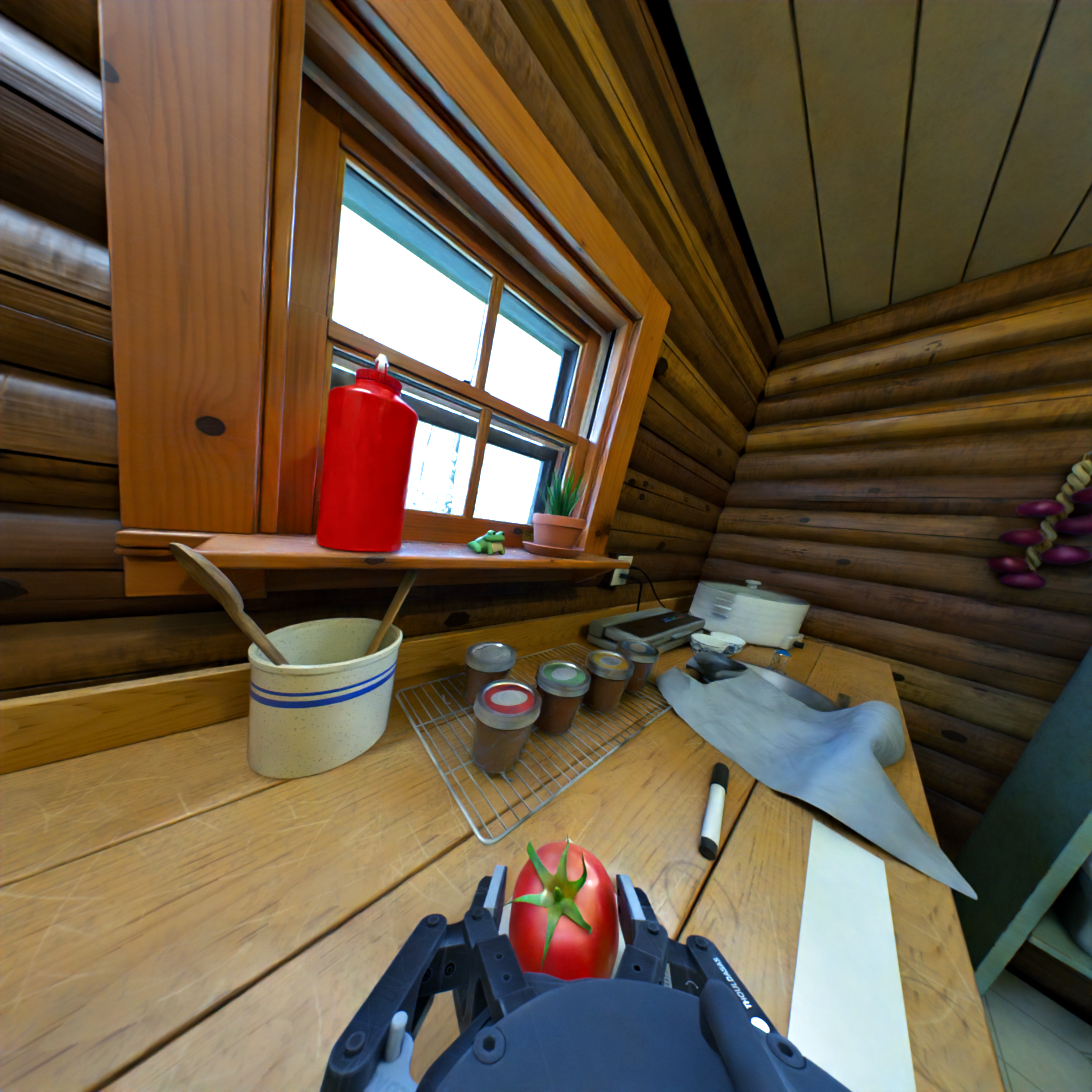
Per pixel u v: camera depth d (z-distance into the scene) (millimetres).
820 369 1052
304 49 304
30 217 222
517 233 468
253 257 271
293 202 292
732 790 343
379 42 294
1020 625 745
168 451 272
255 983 167
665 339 705
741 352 991
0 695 265
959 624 812
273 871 215
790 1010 182
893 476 929
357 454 279
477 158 374
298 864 221
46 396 242
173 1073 137
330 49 302
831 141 598
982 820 762
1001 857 661
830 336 1038
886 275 853
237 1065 141
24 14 205
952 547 832
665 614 876
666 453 859
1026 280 762
